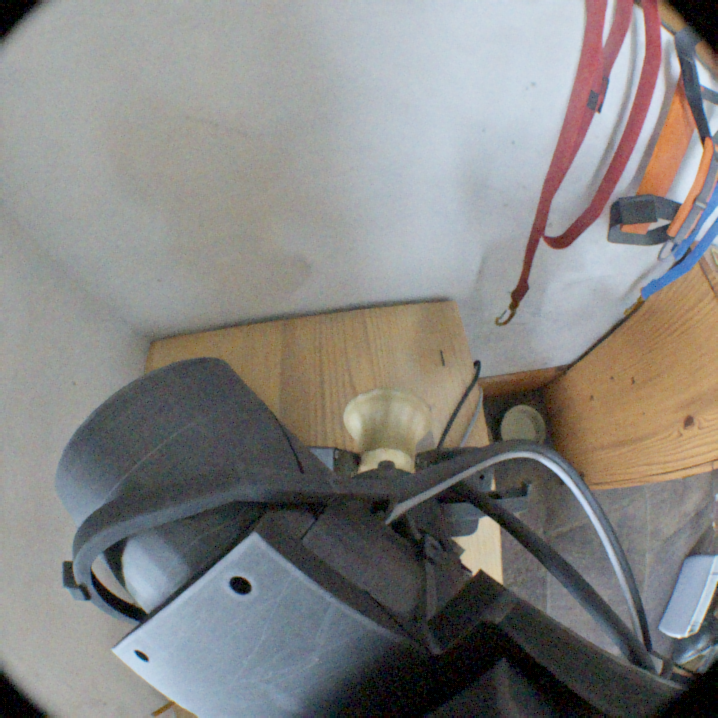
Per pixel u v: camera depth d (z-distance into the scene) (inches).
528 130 7.74
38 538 6.62
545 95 6.14
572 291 17.68
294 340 17.53
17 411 7.67
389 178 10.38
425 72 6.25
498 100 6.84
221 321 18.80
